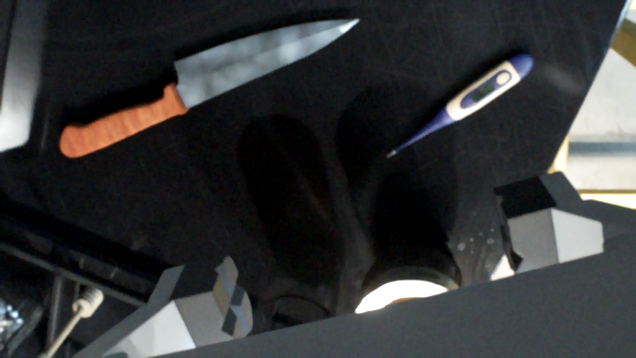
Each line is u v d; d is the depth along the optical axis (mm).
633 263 78
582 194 1294
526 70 477
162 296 130
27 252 586
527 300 78
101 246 610
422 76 502
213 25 508
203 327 130
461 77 497
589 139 1381
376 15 487
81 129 546
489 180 528
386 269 486
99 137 546
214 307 128
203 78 518
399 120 519
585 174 1415
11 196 603
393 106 515
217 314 128
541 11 467
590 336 69
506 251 133
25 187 596
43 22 525
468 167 526
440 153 525
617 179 1408
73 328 648
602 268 79
